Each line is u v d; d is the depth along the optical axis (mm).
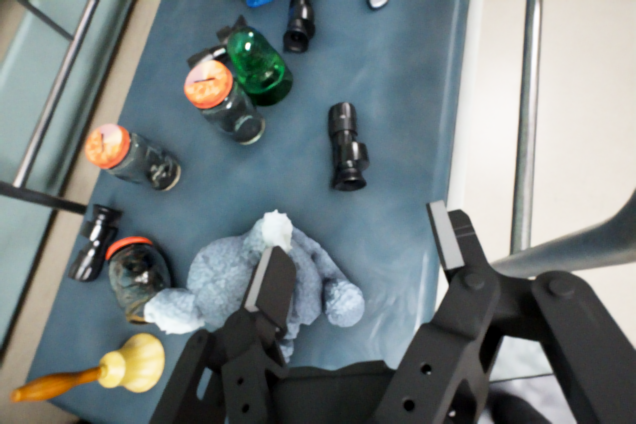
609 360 60
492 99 1138
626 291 888
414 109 426
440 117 413
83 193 715
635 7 1075
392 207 401
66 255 697
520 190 290
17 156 570
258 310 126
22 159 521
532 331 81
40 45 582
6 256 573
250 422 81
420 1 467
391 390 70
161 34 624
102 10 681
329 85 476
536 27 323
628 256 140
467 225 108
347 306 322
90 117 708
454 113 422
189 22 608
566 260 182
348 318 339
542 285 76
